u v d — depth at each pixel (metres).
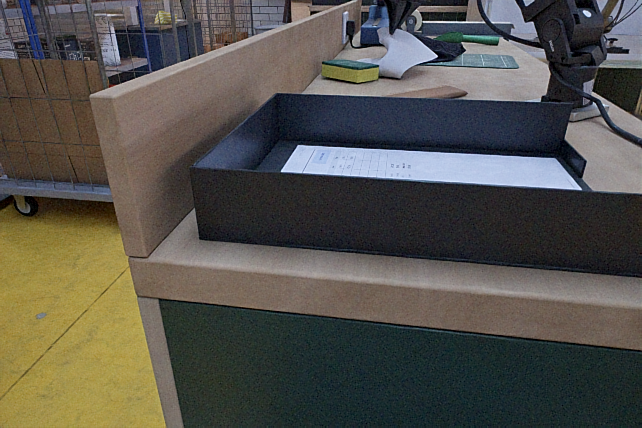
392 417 0.370
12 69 1.952
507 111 0.521
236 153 0.427
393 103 0.538
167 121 0.354
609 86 3.421
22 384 1.382
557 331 0.307
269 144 0.538
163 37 3.812
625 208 0.295
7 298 1.759
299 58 0.801
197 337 0.367
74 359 1.473
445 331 0.324
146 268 0.343
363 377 0.356
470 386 0.342
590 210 0.300
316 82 0.930
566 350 0.313
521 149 0.537
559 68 0.672
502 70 1.048
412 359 0.340
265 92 0.611
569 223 0.306
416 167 0.493
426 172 0.480
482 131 0.536
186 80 0.381
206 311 0.353
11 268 1.943
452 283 0.310
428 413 0.362
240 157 0.439
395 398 0.360
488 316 0.311
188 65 0.387
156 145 0.341
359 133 0.562
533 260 0.323
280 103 0.561
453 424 0.362
